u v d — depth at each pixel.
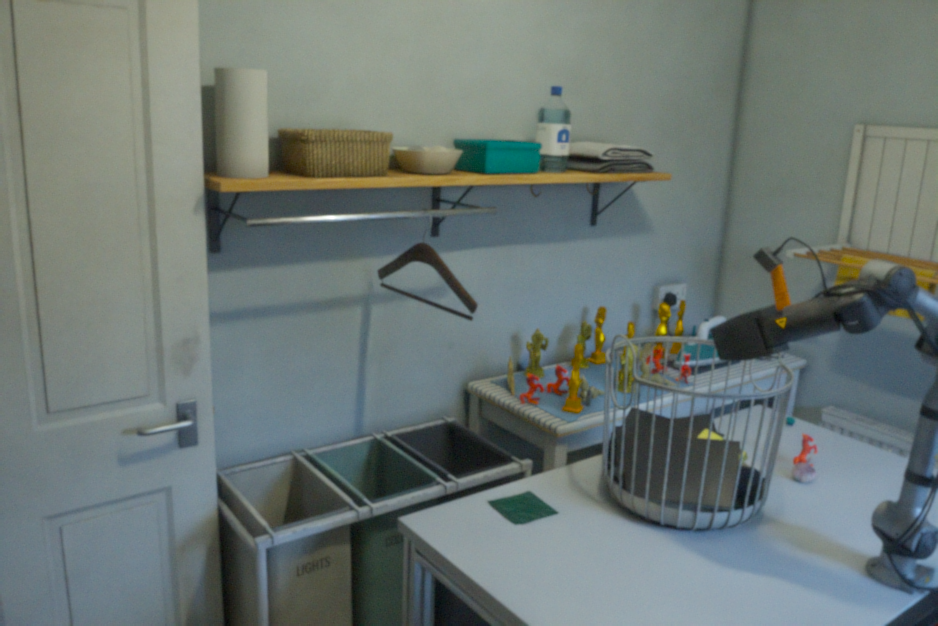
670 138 2.724
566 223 2.521
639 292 2.811
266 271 1.950
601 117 2.507
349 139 1.784
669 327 2.961
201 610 1.869
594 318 2.701
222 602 1.901
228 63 1.779
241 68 1.634
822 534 1.654
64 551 1.635
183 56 1.562
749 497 1.718
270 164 1.893
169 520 1.771
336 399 2.157
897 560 1.472
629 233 2.709
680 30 2.633
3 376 1.486
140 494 1.712
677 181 2.798
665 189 2.769
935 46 2.331
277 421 2.064
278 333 2.008
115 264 1.573
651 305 2.868
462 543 1.567
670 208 2.808
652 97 2.625
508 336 2.483
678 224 2.855
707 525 1.615
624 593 1.423
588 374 2.504
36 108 1.422
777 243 2.846
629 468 1.767
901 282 1.276
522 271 2.455
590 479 1.868
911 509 1.452
